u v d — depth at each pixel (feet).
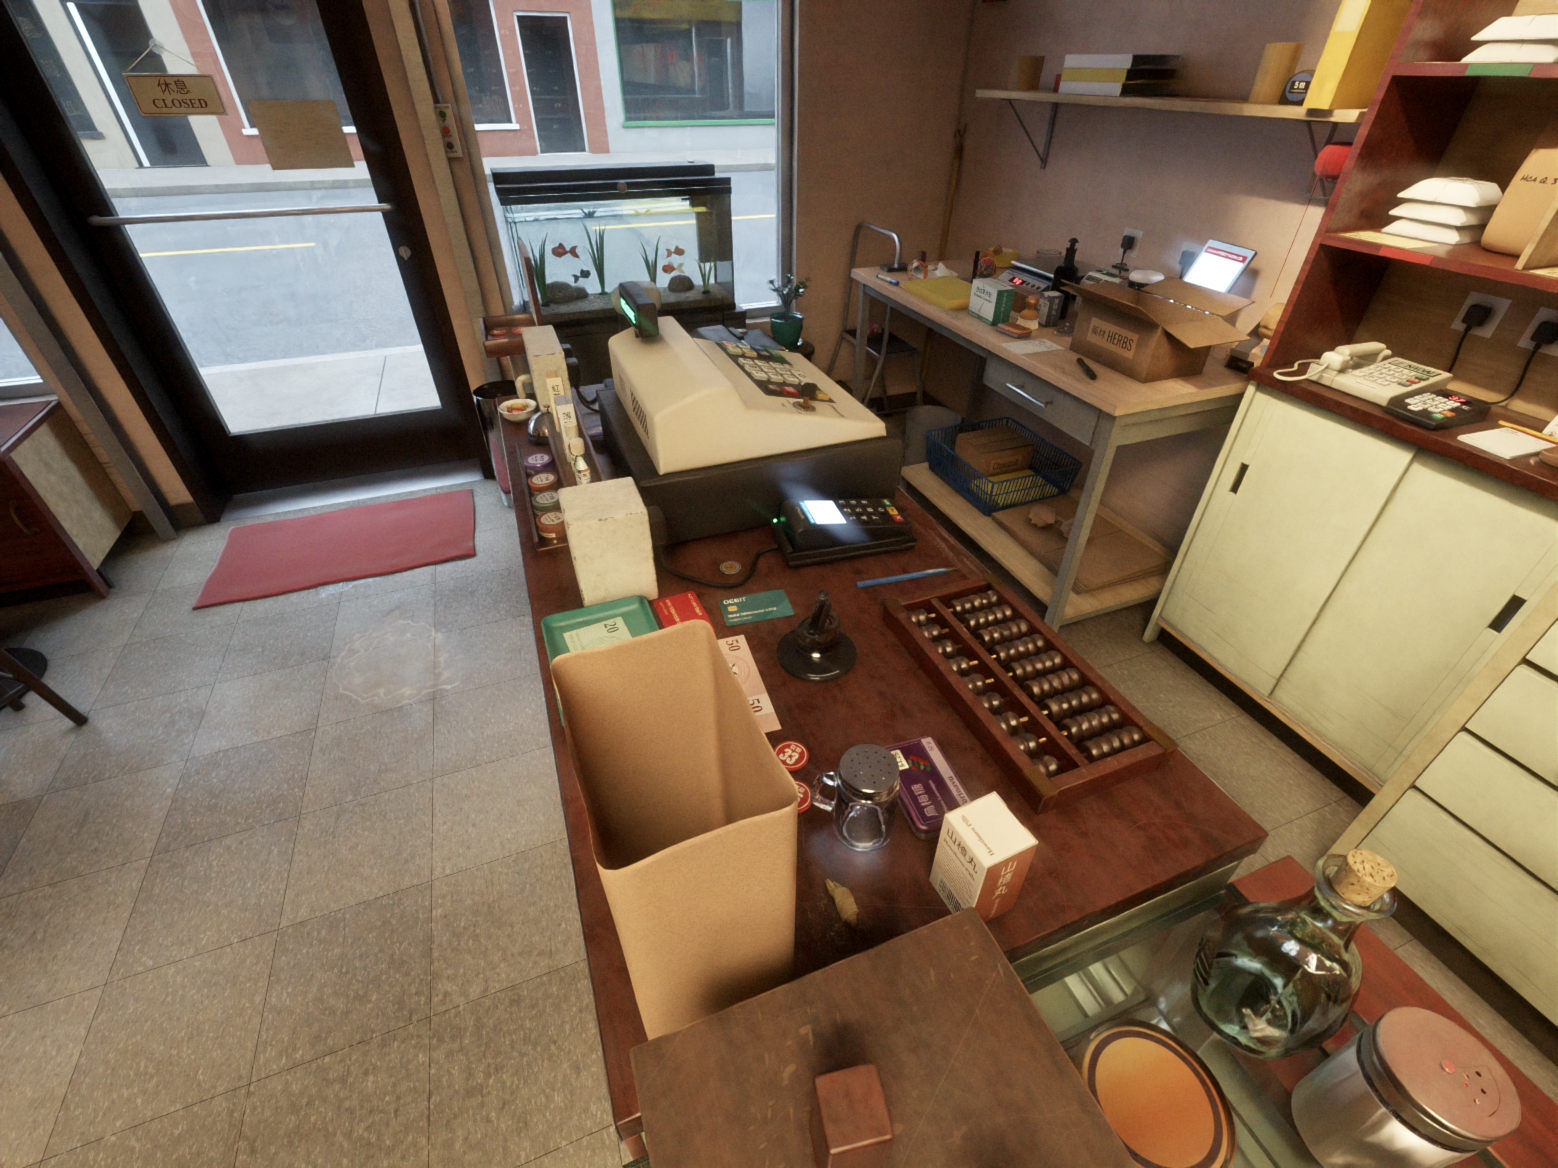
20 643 7.265
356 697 6.680
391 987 4.595
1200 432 7.339
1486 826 4.186
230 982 4.614
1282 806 5.762
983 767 2.204
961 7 9.004
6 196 6.838
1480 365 5.069
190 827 5.541
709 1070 0.982
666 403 2.884
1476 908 4.334
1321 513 5.448
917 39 9.025
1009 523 7.990
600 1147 3.925
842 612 2.821
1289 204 6.052
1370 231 5.081
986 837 1.666
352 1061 4.255
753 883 1.224
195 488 8.873
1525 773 3.977
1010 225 9.293
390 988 4.590
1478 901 4.315
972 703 2.291
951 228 10.472
